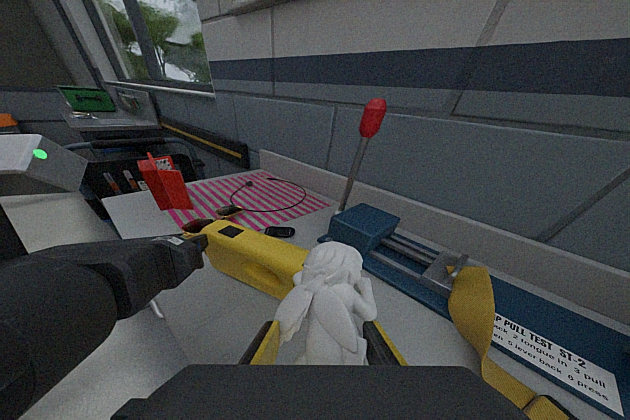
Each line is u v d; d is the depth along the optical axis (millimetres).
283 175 682
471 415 52
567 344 251
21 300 83
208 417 51
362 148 339
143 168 404
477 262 388
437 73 324
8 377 57
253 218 461
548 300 308
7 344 57
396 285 313
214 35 632
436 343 251
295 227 445
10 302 81
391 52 351
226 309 270
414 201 428
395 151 422
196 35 16959
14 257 101
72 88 1431
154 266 156
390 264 341
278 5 450
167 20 14799
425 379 63
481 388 60
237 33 565
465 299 261
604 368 230
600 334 265
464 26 283
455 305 263
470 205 376
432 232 423
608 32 217
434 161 382
